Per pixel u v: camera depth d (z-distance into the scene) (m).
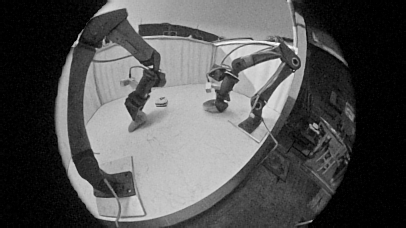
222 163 0.232
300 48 0.428
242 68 0.290
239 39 1.613
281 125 1.131
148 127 0.330
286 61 0.184
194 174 0.196
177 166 0.210
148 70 0.229
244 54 0.715
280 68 0.205
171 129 0.341
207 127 0.375
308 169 0.519
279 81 0.238
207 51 0.976
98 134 0.200
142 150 0.228
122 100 0.568
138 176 0.150
